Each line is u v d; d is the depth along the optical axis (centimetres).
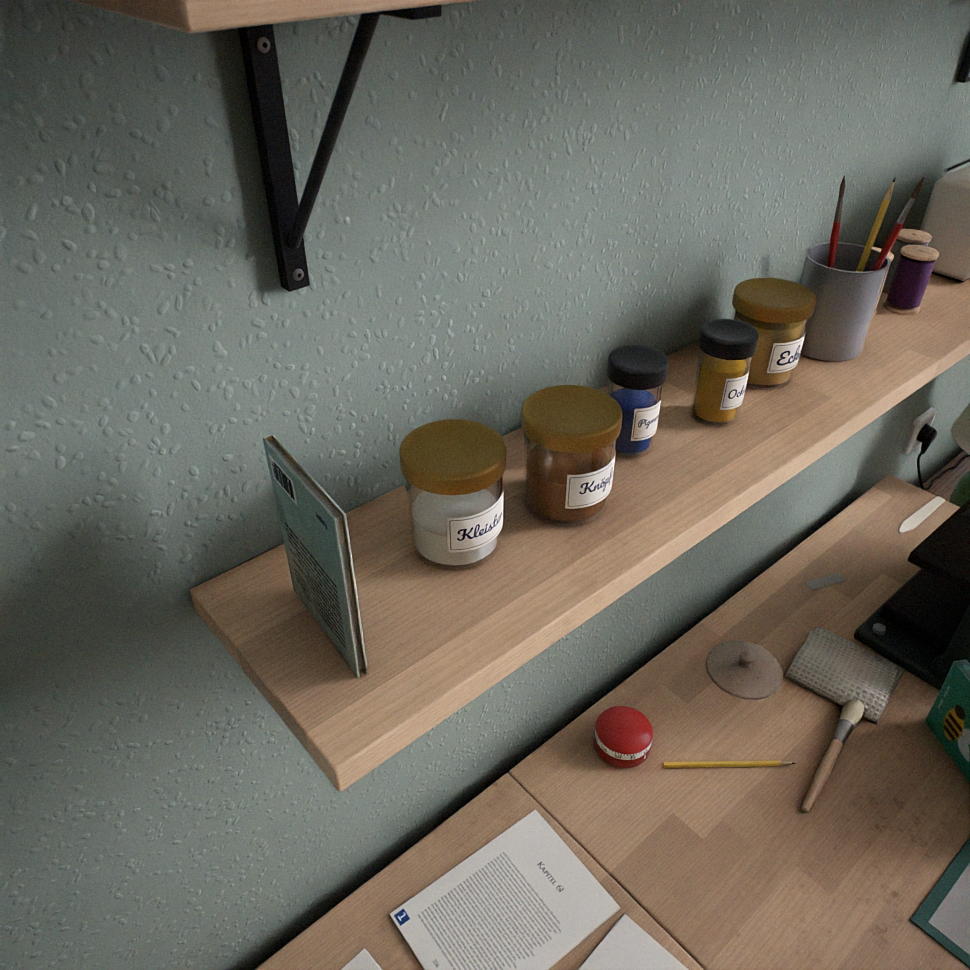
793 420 76.3
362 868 95.5
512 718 103.1
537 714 107.4
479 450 57.0
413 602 57.5
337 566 46.6
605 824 97.3
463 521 56.8
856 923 88.0
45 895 63.8
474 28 53.0
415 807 97.1
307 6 25.8
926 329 91.2
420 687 51.5
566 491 61.4
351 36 47.8
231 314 51.1
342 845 90.1
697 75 69.5
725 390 72.5
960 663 101.4
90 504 50.7
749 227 86.1
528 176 62.1
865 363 85.0
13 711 54.1
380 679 52.1
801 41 76.9
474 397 69.8
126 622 56.7
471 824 97.4
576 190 66.3
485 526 58.0
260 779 74.9
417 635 55.0
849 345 84.1
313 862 87.7
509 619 56.2
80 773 60.4
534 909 89.0
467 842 95.6
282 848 82.6
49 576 51.2
